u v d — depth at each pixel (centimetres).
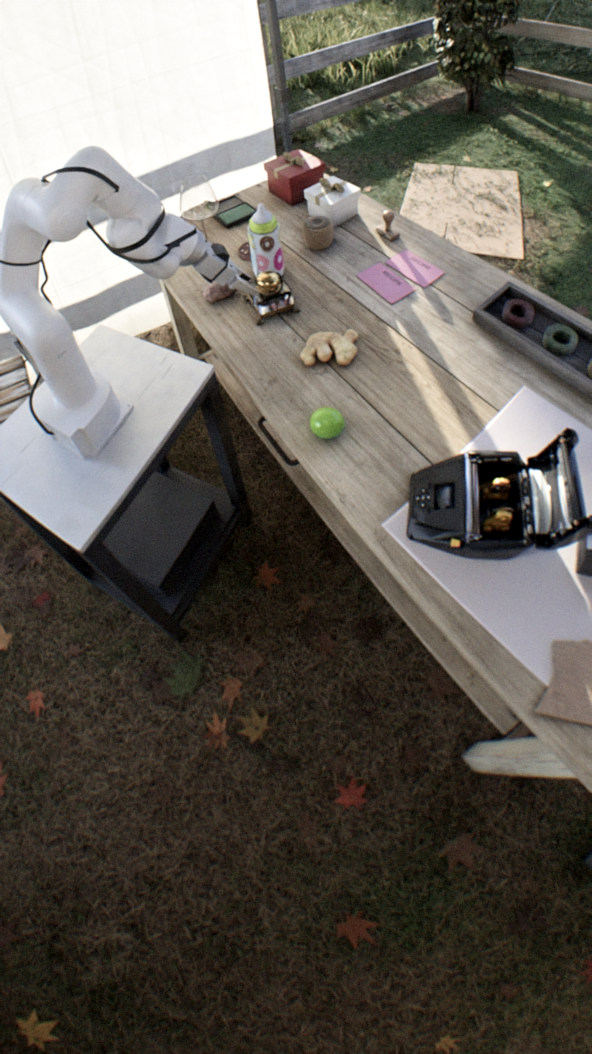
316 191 131.3
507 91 369.2
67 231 68.1
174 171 182.7
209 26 168.6
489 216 230.2
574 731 25.7
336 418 72.0
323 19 724.0
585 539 42.6
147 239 77.6
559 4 626.7
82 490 69.8
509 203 235.6
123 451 76.0
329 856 42.6
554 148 273.4
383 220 126.5
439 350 84.5
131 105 165.8
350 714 71.1
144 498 114.4
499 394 72.0
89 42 151.6
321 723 70.6
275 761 64.3
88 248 177.5
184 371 90.7
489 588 45.2
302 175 138.9
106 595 108.6
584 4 605.9
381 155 312.5
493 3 293.0
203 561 103.8
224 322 104.5
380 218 127.6
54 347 70.1
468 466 57.1
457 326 88.5
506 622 40.5
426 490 57.6
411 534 55.1
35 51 145.4
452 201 249.5
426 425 71.1
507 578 45.5
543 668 33.7
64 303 180.6
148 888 39.2
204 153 186.5
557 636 36.4
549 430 62.8
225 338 100.0
